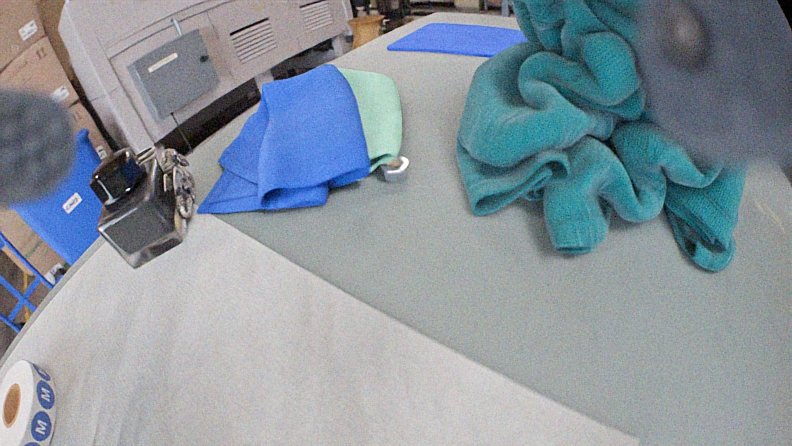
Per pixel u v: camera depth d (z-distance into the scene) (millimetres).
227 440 101
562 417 77
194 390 119
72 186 1009
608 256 111
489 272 127
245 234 181
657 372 69
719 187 67
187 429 106
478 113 154
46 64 954
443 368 104
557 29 118
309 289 143
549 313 106
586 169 110
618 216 123
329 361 117
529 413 83
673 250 97
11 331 1423
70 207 1029
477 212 148
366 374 110
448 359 106
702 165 73
